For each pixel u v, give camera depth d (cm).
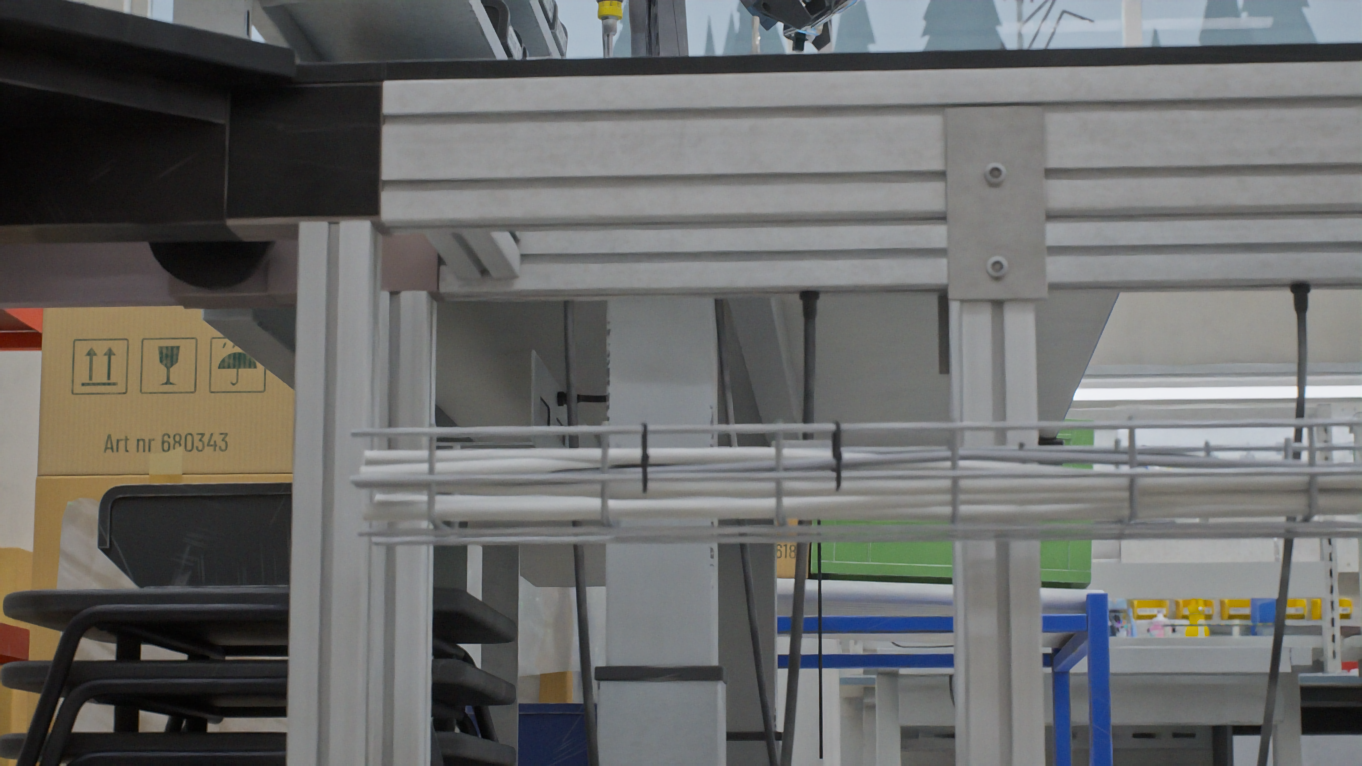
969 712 166.6
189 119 175.0
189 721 263.2
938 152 172.3
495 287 196.6
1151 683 666.2
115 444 404.8
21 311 453.4
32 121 175.5
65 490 404.1
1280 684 663.9
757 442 354.1
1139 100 172.4
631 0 349.4
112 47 167.0
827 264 195.1
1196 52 172.1
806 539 165.9
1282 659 652.5
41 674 232.6
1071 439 402.0
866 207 172.0
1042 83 172.5
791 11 262.0
